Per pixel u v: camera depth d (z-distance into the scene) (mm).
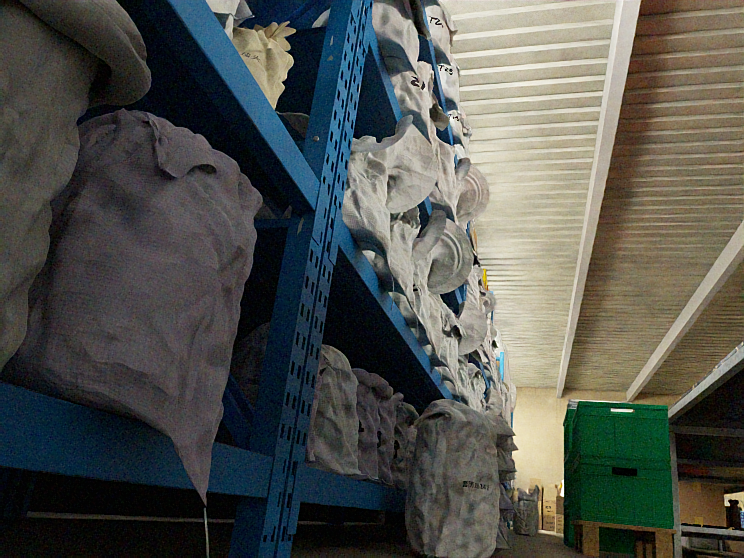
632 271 8392
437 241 1689
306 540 1510
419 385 2436
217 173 618
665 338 10821
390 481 1615
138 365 473
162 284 505
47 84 390
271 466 838
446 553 1330
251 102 771
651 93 4980
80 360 458
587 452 2693
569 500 3473
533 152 6007
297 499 923
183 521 1613
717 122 5210
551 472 15159
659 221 6983
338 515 2813
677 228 7085
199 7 647
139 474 555
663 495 2539
